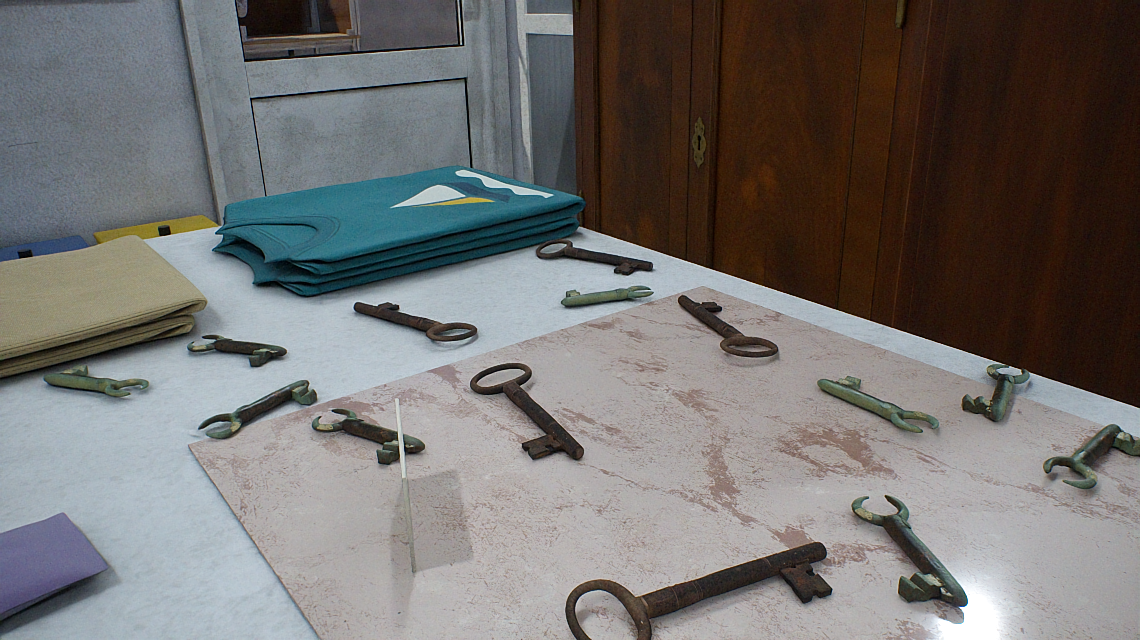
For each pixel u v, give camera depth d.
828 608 0.386
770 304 0.754
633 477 0.492
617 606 0.391
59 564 0.408
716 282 0.812
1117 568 0.407
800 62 1.022
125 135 2.213
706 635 0.372
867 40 0.899
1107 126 0.956
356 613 0.391
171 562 0.433
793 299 0.764
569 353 0.659
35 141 2.097
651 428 0.546
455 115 2.904
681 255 1.361
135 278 0.768
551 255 0.887
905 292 0.924
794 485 0.480
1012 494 0.467
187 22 2.201
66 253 0.861
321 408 0.583
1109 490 0.468
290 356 0.672
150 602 0.405
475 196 1.025
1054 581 0.400
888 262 0.922
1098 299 1.050
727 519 0.452
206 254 0.939
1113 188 0.994
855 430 0.537
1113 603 0.385
